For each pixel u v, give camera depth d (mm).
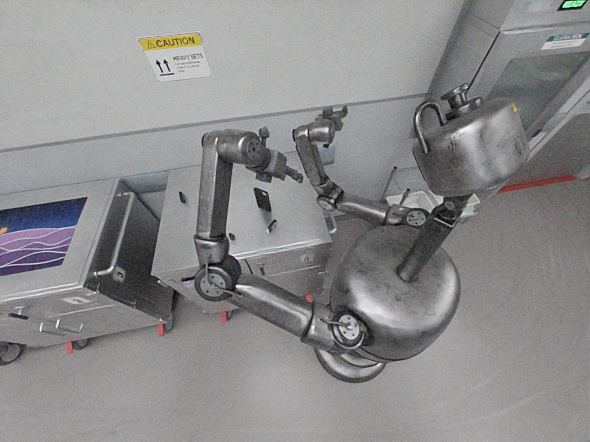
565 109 1696
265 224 1162
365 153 1677
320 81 1210
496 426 1458
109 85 1047
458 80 1193
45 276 1032
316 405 1539
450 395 1552
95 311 1244
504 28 954
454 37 1156
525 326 1775
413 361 1666
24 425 1506
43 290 1000
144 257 1492
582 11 955
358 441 1435
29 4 805
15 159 1232
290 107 1294
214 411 1532
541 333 1745
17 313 1048
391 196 2085
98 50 942
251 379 1627
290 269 1284
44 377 1655
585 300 1870
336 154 1633
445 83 1279
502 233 2233
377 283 687
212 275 595
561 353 1669
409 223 851
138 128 1227
